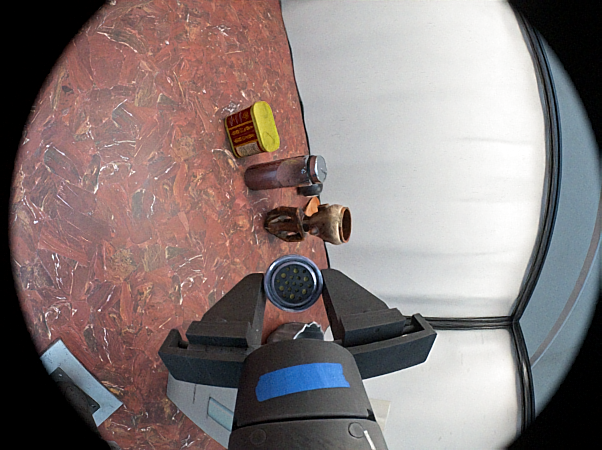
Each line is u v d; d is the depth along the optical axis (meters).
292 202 0.616
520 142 0.380
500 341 0.512
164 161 0.269
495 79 0.345
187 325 0.300
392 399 0.504
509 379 0.346
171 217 0.287
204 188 0.345
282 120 0.558
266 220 0.493
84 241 0.159
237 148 0.392
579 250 0.340
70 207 0.139
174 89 0.260
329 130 0.659
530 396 0.210
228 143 0.390
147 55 0.193
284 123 0.567
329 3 0.434
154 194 0.259
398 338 0.090
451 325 0.664
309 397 0.051
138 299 0.227
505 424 0.204
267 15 0.440
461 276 0.638
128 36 0.146
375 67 0.500
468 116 0.441
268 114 0.376
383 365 0.090
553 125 0.255
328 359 0.070
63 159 0.121
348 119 0.612
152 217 0.257
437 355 0.605
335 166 0.689
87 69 0.111
